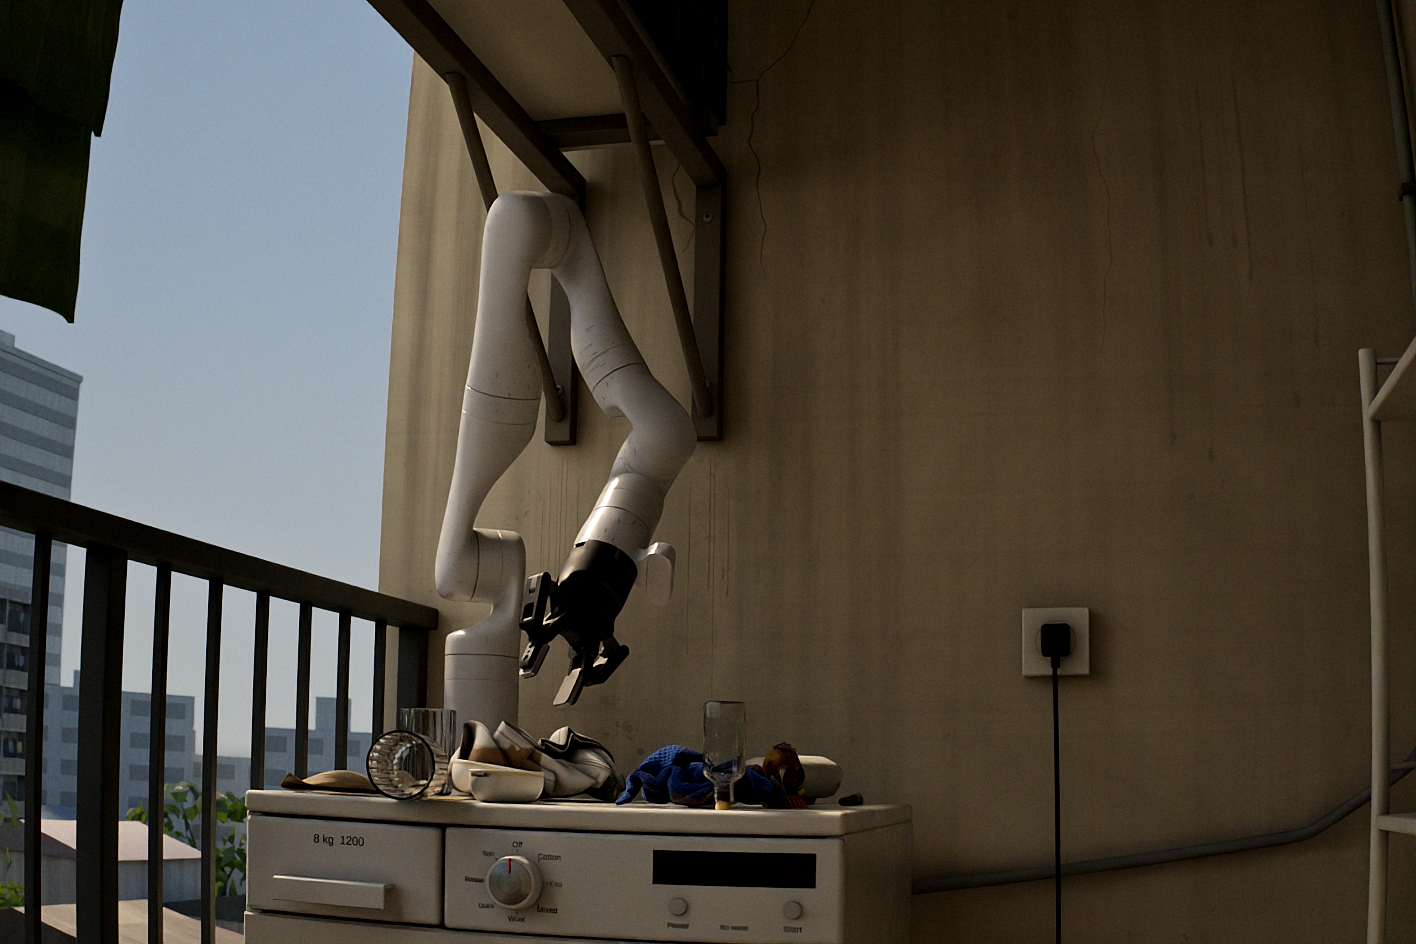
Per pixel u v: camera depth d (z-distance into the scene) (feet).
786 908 4.868
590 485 7.477
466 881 5.113
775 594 7.203
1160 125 7.188
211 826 5.548
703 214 7.484
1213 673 6.723
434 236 7.877
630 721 7.243
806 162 7.526
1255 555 6.769
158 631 5.320
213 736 5.607
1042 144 7.295
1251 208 7.030
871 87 7.523
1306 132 7.030
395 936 5.145
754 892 4.911
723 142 7.633
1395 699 6.520
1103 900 6.654
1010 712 6.888
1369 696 6.549
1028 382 7.121
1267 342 6.914
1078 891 6.685
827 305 7.383
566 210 6.522
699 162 7.213
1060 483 7.013
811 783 5.838
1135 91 7.242
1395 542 6.637
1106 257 7.140
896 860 6.089
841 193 7.462
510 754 5.927
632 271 7.617
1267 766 6.599
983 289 7.238
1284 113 7.068
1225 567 6.790
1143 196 7.150
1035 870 6.664
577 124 7.180
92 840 4.817
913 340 7.268
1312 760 6.558
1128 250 7.123
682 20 6.696
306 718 6.321
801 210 7.489
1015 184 7.290
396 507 7.669
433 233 7.882
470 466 6.658
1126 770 6.733
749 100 7.643
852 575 7.143
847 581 7.143
